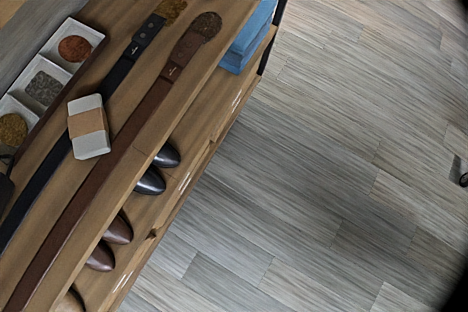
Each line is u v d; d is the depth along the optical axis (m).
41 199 0.463
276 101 1.501
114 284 0.807
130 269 1.087
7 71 0.498
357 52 1.578
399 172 1.361
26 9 0.464
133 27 0.562
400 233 1.271
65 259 0.433
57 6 0.525
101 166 0.476
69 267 0.429
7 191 0.425
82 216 0.451
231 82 0.992
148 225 0.856
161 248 1.300
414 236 1.262
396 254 1.243
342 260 1.251
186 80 0.521
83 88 0.524
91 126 0.470
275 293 1.222
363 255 1.252
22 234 0.446
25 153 0.489
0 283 0.421
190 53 0.520
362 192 1.341
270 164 1.401
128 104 0.510
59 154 0.485
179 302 1.226
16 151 0.468
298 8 1.684
